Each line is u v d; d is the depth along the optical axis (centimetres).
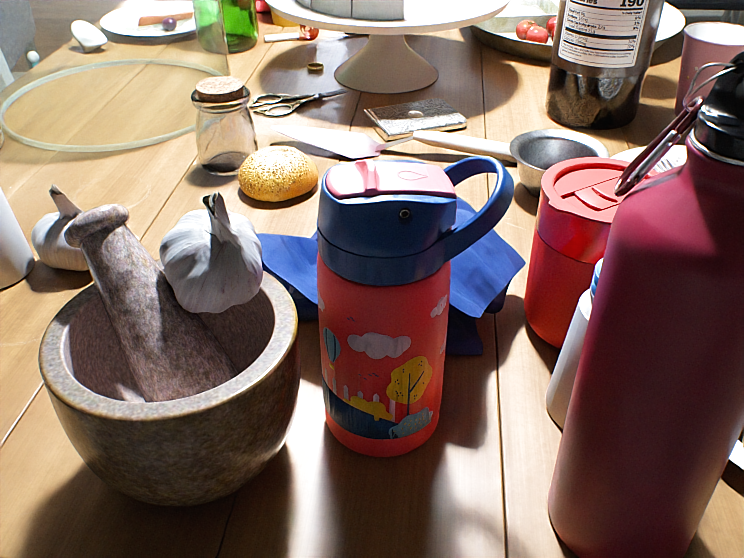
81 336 37.8
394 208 32.7
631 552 34.0
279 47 100.6
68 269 55.7
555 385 43.1
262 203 65.4
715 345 25.9
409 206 32.8
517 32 100.1
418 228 32.9
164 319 36.2
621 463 31.0
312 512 38.6
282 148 66.6
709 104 25.1
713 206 24.8
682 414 28.2
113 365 40.2
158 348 35.7
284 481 40.2
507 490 39.7
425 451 41.9
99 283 36.7
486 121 79.8
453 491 39.6
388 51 87.6
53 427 43.6
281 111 82.4
